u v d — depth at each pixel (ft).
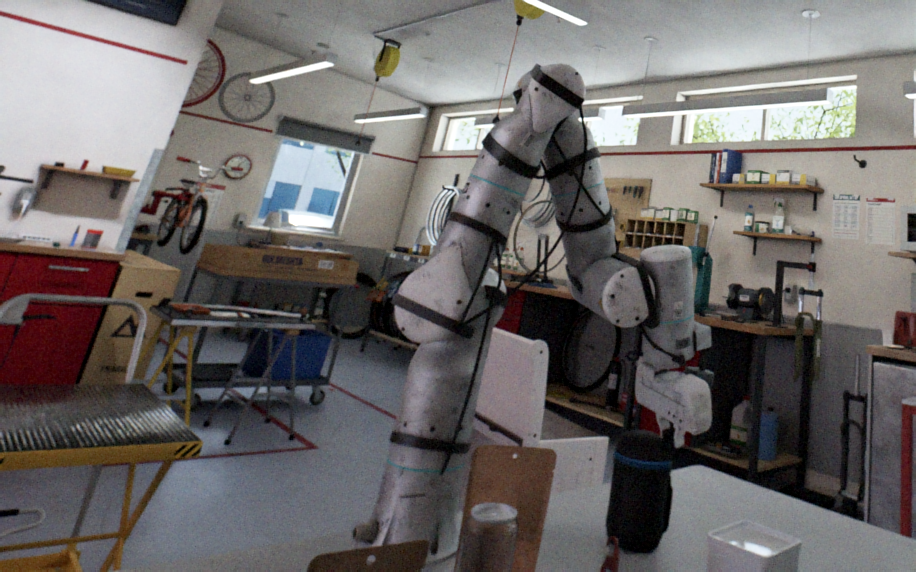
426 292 3.446
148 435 5.389
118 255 11.337
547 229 21.270
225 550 7.835
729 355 14.561
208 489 9.495
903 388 11.111
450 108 27.870
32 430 5.058
